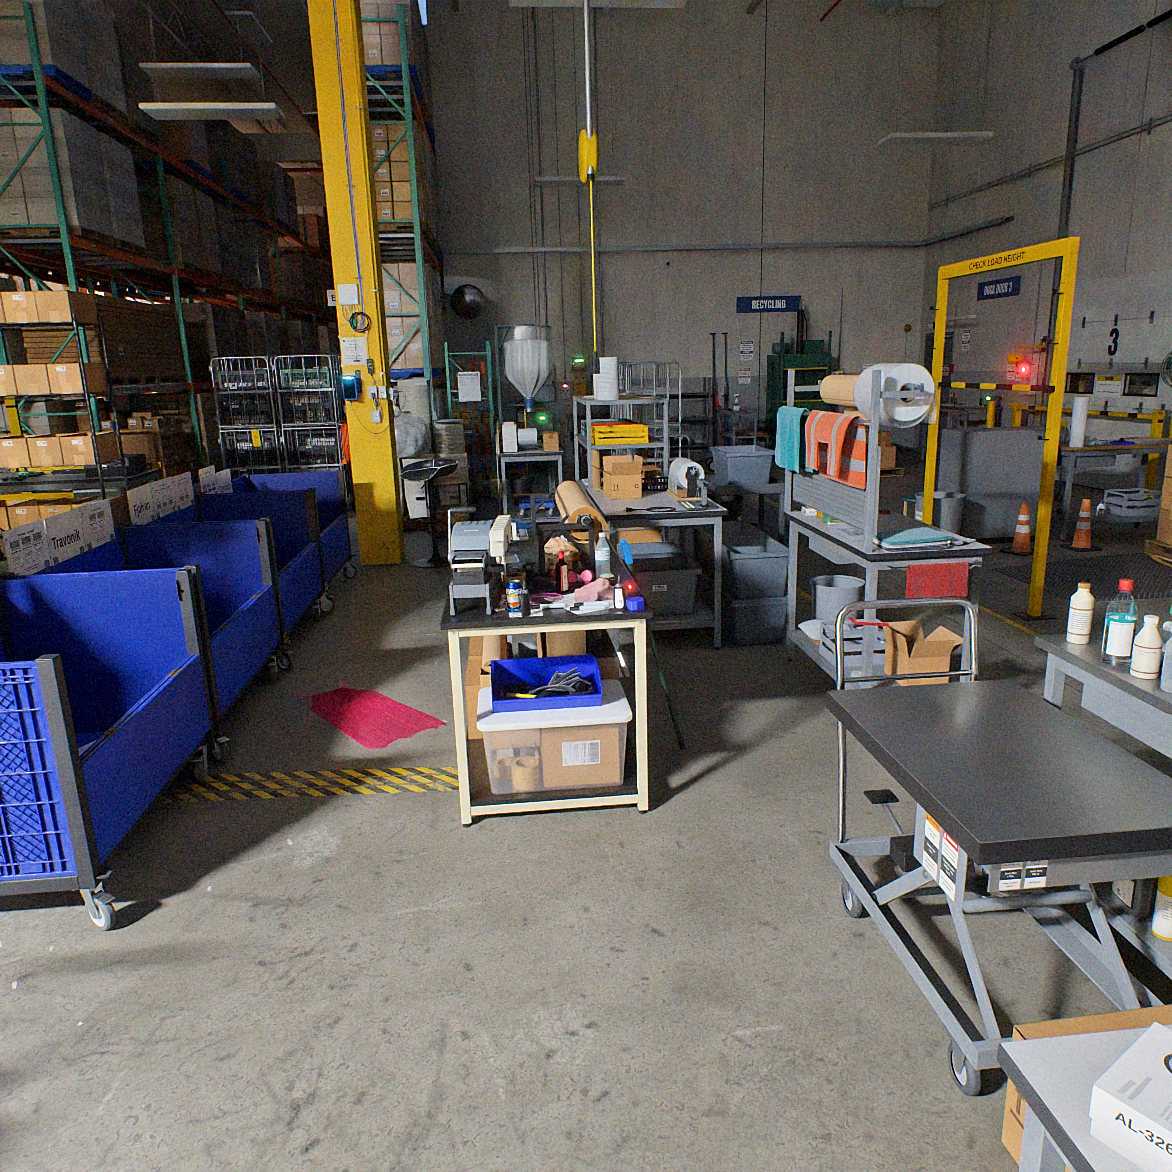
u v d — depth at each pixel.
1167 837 1.918
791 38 14.654
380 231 11.405
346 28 7.080
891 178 15.364
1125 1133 1.003
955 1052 2.142
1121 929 2.470
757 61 14.687
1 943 2.821
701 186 15.079
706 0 14.386
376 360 7.726
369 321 7.641
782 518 6.669
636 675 3.371
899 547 3.935
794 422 4.556
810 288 15.684
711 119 14.835
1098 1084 1.025
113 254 12.090
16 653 3.773
